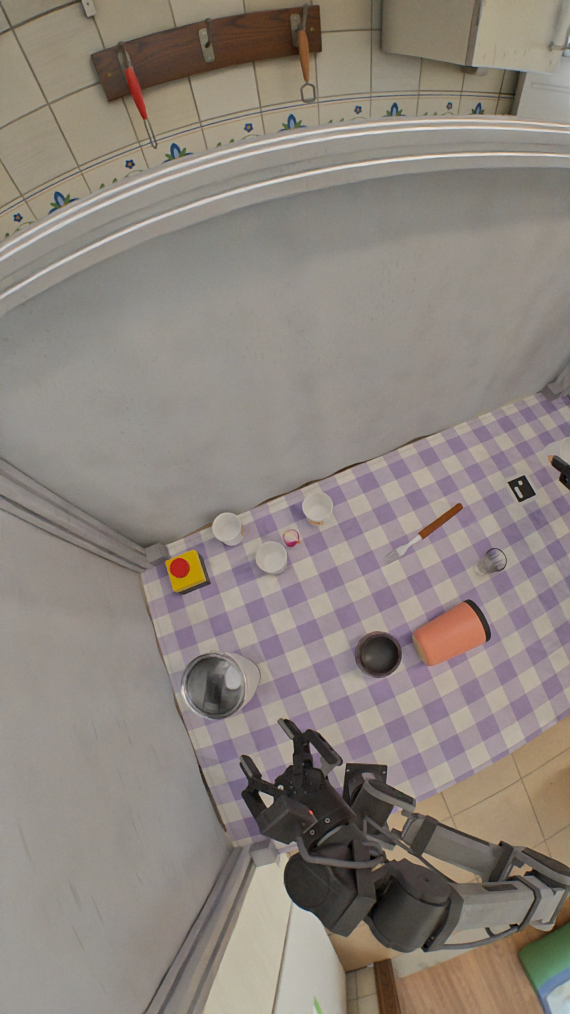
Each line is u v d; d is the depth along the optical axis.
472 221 0.328
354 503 0.776
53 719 0.337
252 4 0.361
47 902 0.191
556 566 0.669
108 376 0.359
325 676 0.653
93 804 0.318
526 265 0.412
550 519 0.708
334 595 0.709
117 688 0.492
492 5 0.264
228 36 0.400
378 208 0.290
